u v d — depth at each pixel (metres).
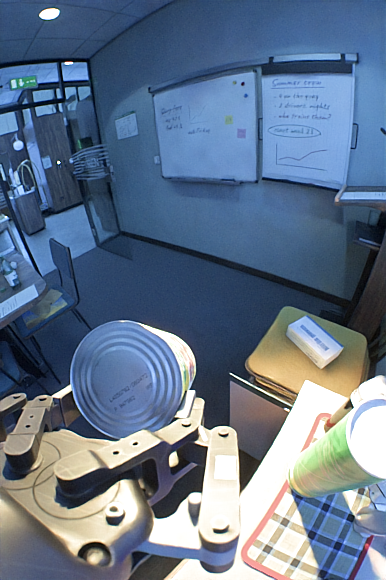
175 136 1.803
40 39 0.962
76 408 0.127
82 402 0.122
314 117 1.051
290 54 0.892
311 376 0.677
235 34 0.959
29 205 3.876
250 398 0.496
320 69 0.821
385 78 0.663
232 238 2.103
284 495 0.202
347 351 0.733
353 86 0.789
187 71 1.342
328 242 1.527
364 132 0.951
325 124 1.038
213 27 0.982
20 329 1.089
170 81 1.467
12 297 0.871
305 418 0.286
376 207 0.750
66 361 1.452
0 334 1.035
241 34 0.941
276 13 0.721
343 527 0.149
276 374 0.702
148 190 2.450
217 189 1.899
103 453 0.065
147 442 0.075
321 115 1.017
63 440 0.075
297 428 0.276
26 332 1.067
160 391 0.122
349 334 0.796
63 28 0.939
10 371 0.845
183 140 1.783
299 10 0.639
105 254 2.834
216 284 2.091
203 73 1.270
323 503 0.182
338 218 1.381
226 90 1.289
